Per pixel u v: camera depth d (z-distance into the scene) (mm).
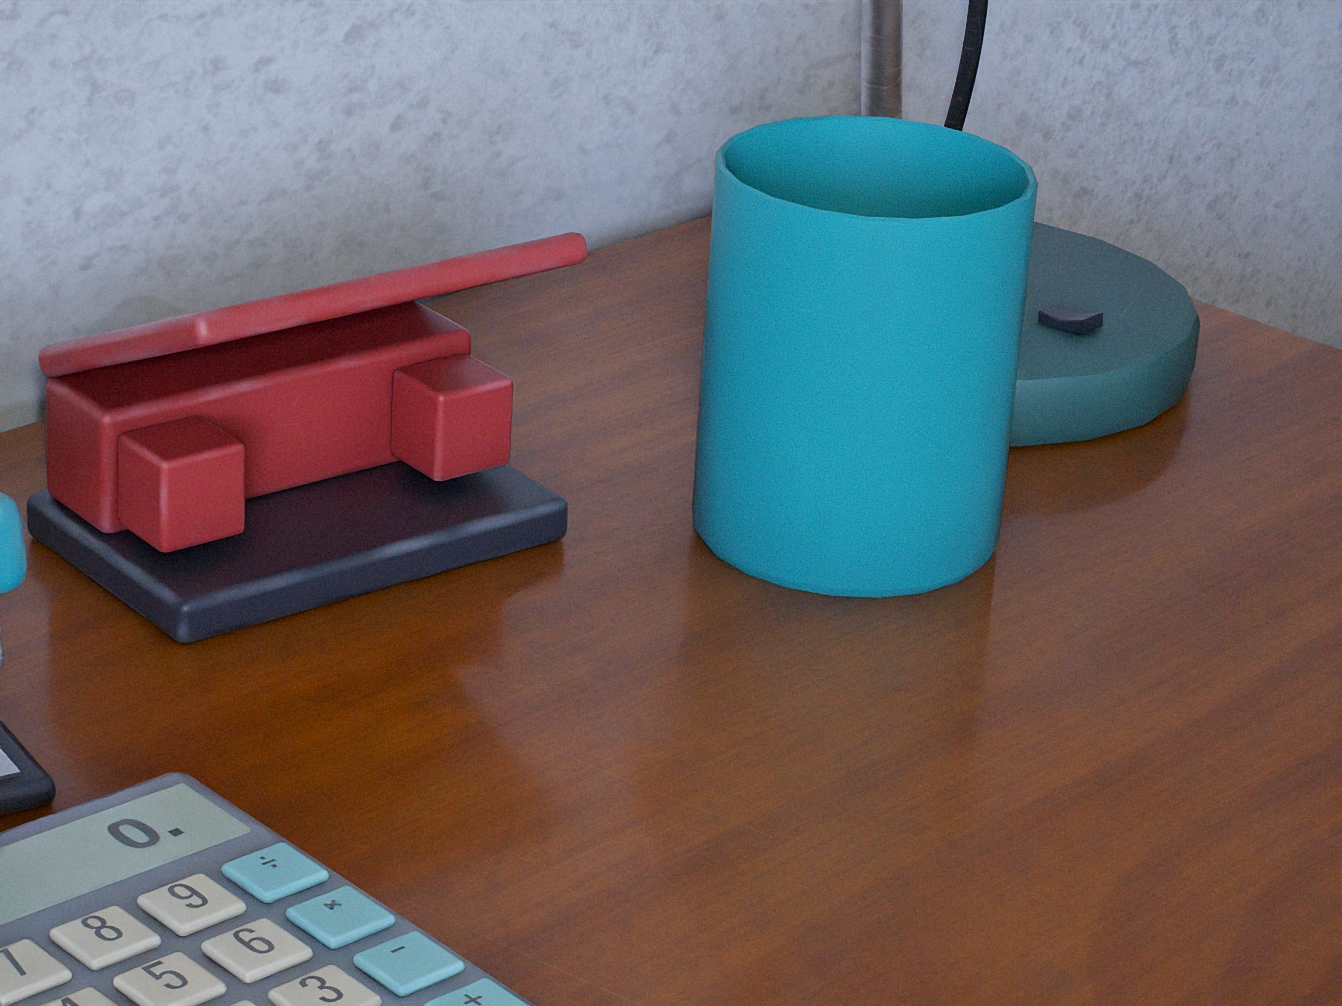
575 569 864
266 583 821
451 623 832
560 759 773
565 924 709
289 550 836
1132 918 725
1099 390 950
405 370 872
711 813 755
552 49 1061
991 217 826
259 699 791
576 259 839
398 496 869
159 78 948
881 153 890
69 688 791
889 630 843
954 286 827
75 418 834
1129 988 700
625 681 810
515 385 971
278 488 865
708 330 861
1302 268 1445
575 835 743
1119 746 795
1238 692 823
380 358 870
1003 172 871
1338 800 777
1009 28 1234
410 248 1043
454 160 1045
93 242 949
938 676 822
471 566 862
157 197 961
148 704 786
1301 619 862
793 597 857
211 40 957
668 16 1096
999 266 834
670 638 832
